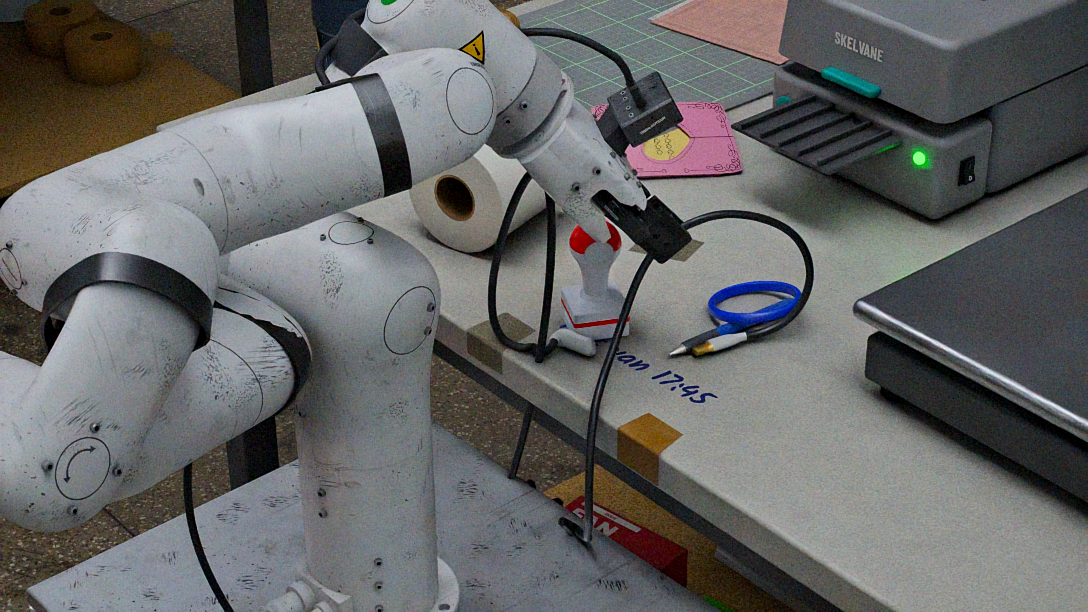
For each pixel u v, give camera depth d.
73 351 1.128
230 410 1.297
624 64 1.471
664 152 1.908
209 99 3.407
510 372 1.625
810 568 1.411
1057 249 1.591
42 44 3.542
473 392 3.024
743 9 2.177
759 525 1.439
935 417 1.541
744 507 1.450
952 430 1.526
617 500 2.462
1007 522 1.432
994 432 1.474
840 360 1.609
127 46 3.448
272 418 2.129
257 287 1.406
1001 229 1.782
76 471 1.135
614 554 1.598
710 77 2.042
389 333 1.370
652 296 1.693
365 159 1.284
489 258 1.749
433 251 1.760
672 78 2.041
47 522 1.139
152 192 1.223
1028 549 1.406
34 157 3.236
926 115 1.743
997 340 1.481
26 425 1.119
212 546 1.612
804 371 1.596
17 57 3.556
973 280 1.553
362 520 1.453
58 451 1.125
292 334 1.330
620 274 1.724
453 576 1.562
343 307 1.360
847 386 1.578
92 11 3.570
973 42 1.723
